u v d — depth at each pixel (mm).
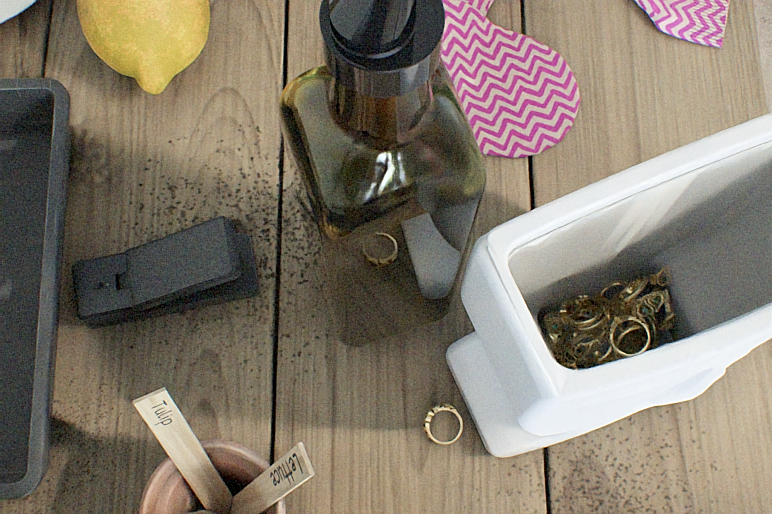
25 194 581
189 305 552
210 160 592
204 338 558
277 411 546
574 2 627
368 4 269
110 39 555
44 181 584
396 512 529
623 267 500
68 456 537
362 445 540
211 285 526
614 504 531
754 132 370
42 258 569
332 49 286
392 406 547
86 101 603
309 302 565
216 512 524
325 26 288
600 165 592
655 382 358
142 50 556
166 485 484
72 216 580
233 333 559
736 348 356
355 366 553
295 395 548
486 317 377
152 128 598
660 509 530
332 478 534
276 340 572
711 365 370
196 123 599
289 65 612
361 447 539
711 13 622
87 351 555
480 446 540
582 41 619
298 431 542
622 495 532
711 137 370
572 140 597
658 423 545
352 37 279
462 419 545
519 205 584
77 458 537
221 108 602
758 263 466
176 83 607
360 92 297
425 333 560
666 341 547
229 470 502
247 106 603
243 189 586
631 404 443
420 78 295
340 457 538
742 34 621
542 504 531
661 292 503
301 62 613
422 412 546
